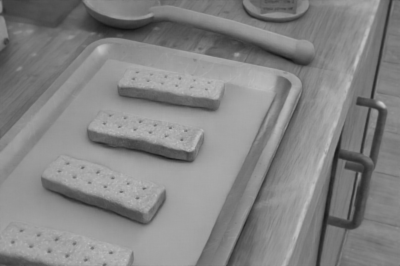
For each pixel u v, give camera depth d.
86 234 0.399
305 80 0.527
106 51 0.545
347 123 0.752
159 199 0.410
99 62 0.539
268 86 0.514
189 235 0.398
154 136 0.447
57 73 0.533
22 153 0.455
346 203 1.268
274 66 0.542
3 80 0.526
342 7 0.616
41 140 0.465
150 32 0.581
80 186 0.412
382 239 1.618
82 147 0.459
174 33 0.580
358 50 0.561
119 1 0.603
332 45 0.566
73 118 0.484
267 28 0.587
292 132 0.478
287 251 0.394
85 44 0.566
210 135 0.470
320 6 0.617
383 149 1.872
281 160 0.455
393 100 2.047
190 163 0.447
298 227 0.409
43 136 0.468
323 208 0.776
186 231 0.401
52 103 0.489
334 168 0.761
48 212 0.412
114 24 0.566
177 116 0.486
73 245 0.376
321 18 0.601
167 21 0.596
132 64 0.537
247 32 0.547
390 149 1.872
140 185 0.412
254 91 0.510
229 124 0.479
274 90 0.511
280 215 0.416
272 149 0.445
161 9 0.567
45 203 0.418
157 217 0.409
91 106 0.495
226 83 0.518
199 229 0.402
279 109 0.488
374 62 1.108
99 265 0.364
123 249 0.373
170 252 0.388
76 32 0.581
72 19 0.598
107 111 0.469
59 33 0.580
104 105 0.496
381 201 1.717
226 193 0.426
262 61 0.547
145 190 0.408
